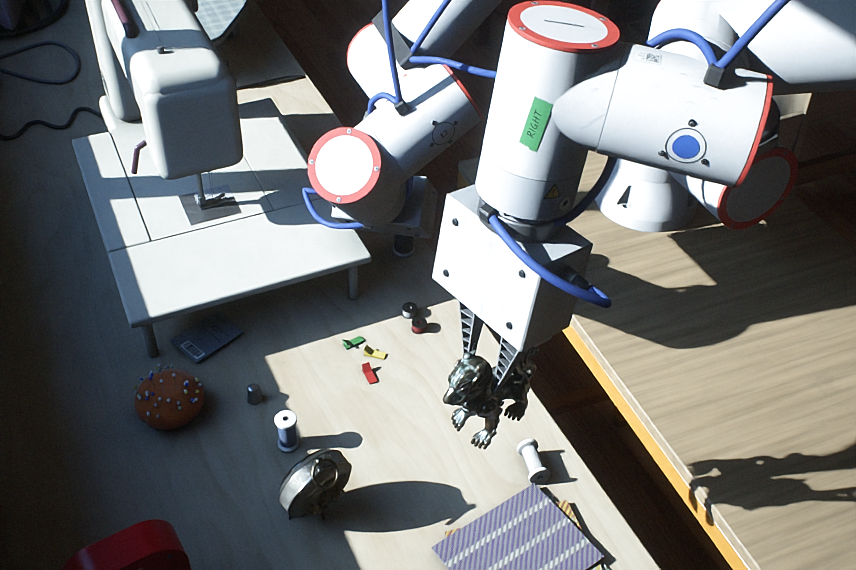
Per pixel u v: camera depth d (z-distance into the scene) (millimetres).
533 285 724
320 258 1197
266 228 1241
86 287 1268
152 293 1144
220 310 1238
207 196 1269
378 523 998
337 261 1193
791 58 690
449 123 986
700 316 1221
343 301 1254
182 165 1174
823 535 978
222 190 1301
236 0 1726
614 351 1172
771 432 1079
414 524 997
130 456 1059
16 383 1138
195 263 1187
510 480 1041
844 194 2734
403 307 1229
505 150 688
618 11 3497
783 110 2220
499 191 708
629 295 1249
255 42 1787
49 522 994
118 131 1409
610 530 995
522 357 818
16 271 1290
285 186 1311
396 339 1202
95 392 1129
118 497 1018
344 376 1153
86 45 1770
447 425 1098
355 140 984
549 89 648
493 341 1201
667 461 1075
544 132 667
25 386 1135
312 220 1255
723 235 1346
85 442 1073
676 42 683
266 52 1758
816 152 2895
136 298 1137
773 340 1190
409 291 1270
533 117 662
